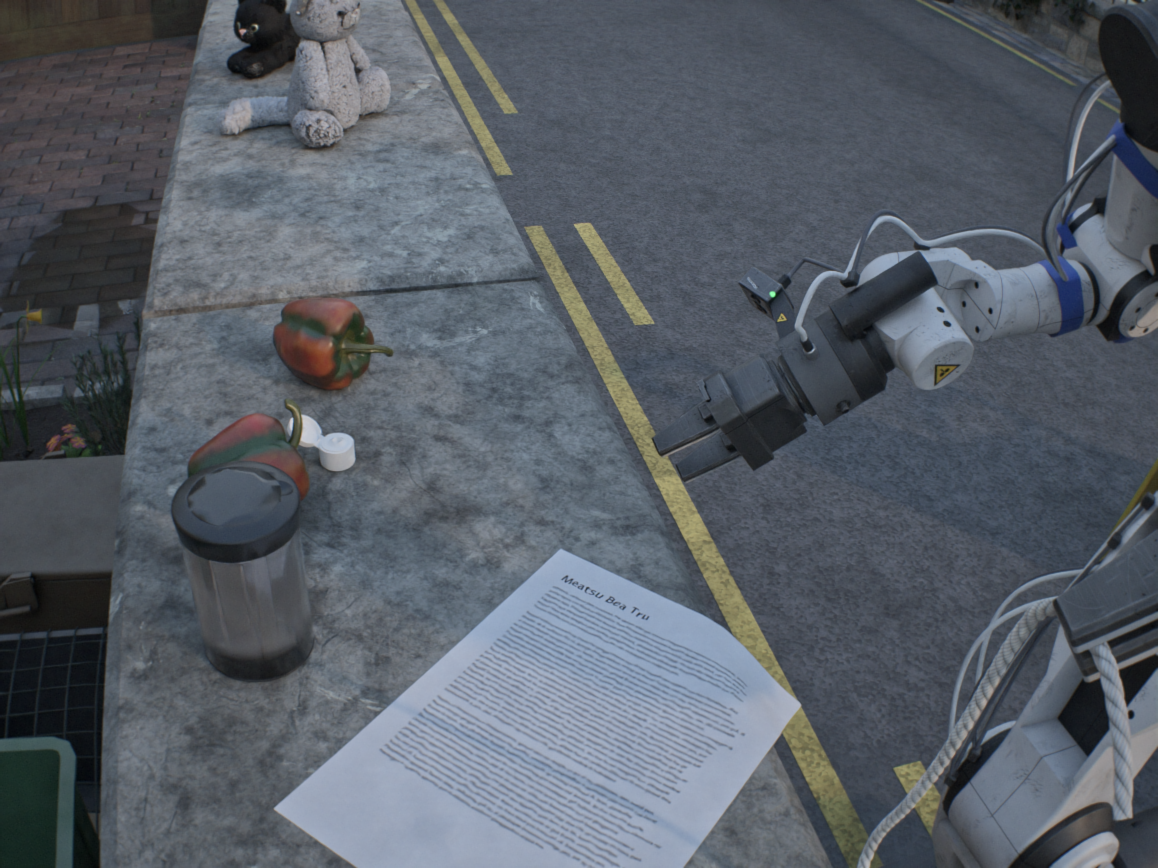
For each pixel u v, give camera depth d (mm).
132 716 654
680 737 674
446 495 862
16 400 2390
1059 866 924
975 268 1005
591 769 651
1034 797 953
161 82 4762
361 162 1422
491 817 618
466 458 903
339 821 605
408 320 1084
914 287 940
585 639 742
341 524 828
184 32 5396
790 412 999
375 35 1959
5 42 5106
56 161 3949
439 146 1482
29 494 1679
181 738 644
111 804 598
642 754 662
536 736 671
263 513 639
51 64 5100
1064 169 1059
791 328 1036
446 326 1079
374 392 975
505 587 781
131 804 597
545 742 667
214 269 1158
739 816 625
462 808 622
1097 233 1028
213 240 1217
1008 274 1007
